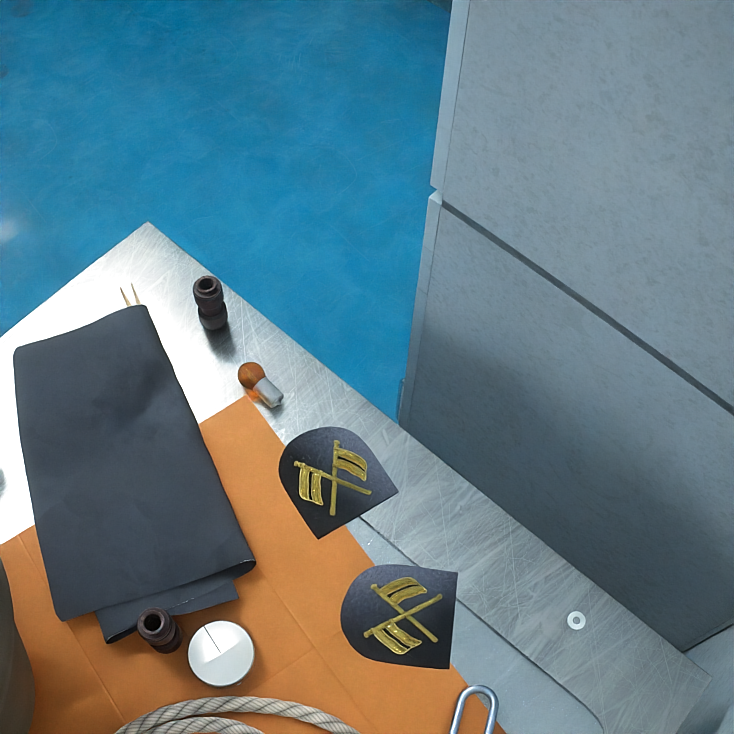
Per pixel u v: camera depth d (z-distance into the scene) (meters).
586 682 0.615
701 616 0.895
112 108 2.078
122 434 0.698
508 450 0.961
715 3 0.424
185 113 2.070
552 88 0.553
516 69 0.565
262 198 1.935
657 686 0.614
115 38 2.216
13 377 0.733
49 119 2.058
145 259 0.800
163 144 2.016
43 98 2.097
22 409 0.695
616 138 0.543
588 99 0.538
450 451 1.077
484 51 0.574
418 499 0.688
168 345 0.753
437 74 2.159
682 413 0.688
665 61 0.474
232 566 0.649
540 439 0.891
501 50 0.562
